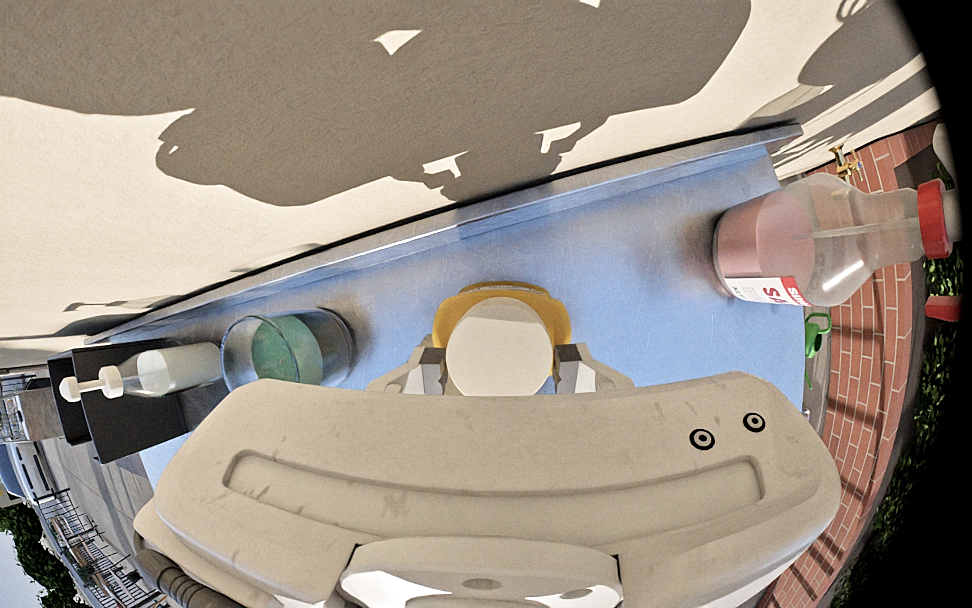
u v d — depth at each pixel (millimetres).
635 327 217
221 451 81
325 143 103
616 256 225
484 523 55
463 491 64
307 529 56
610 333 224
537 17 59
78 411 340
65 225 87
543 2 54
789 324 153
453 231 224
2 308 133
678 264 205
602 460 60
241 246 191
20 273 102
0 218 58
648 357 211
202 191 108
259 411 100
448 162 143
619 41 67
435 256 274
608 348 224
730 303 184
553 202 201
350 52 64
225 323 351
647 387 79
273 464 79
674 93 96
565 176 202
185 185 100
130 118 58
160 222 120
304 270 246
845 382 363
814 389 526
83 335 396
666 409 67
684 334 200
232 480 72
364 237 231
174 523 54
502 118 110
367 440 84
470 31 63
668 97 100
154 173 85
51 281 131
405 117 98
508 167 165
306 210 161
